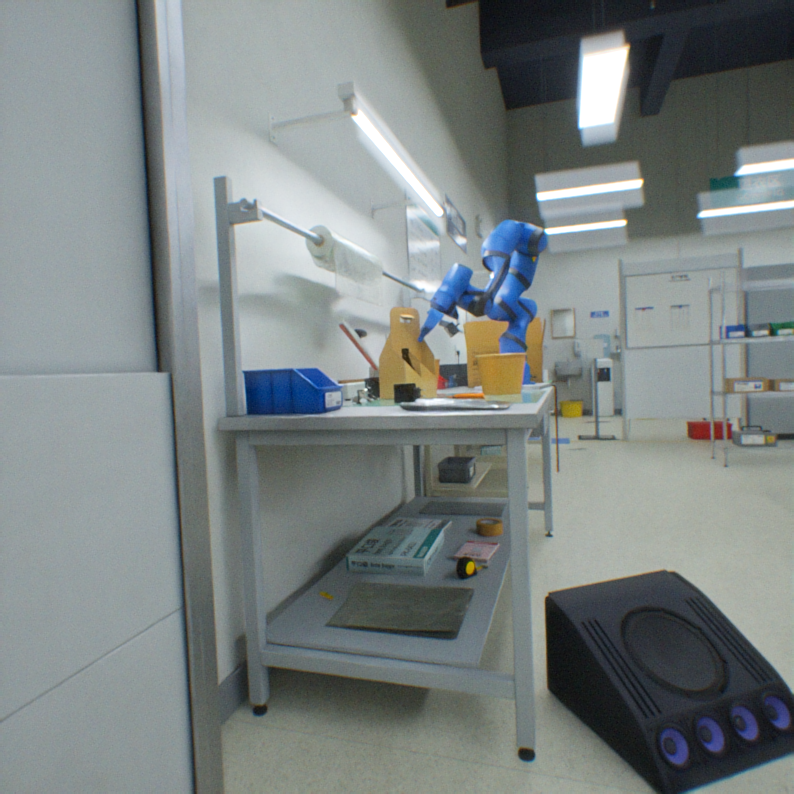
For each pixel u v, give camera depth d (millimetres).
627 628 1409
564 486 4043
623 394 6210
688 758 1172
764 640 1740
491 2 6587
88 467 872
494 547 2092
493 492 3197
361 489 2464
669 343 6040
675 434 6587
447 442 1268
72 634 835
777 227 8552
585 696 1357
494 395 1907
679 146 8899
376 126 1758
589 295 9420
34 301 840
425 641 1431
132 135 1042
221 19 1536
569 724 1374
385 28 3003
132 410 963
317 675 1645
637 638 1399
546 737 1330
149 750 979
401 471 3057
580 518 3192
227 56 1558
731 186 5631
